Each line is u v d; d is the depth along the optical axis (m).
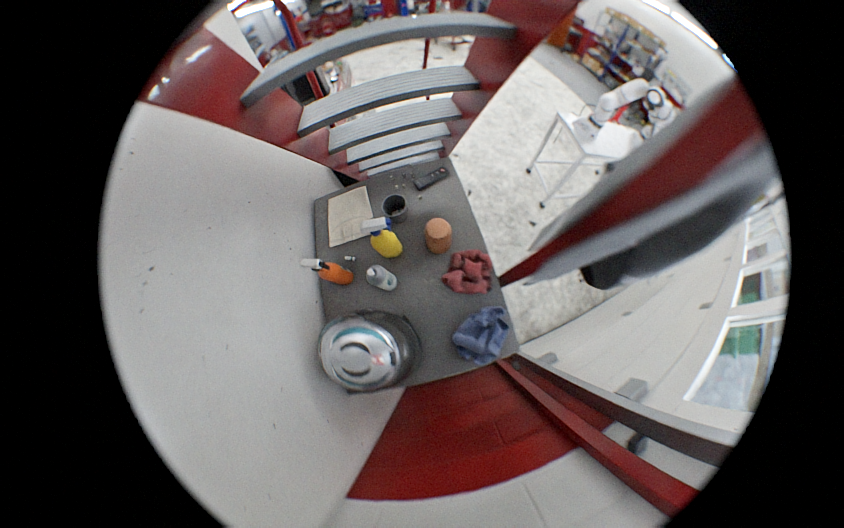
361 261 0.762
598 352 0.745
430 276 0.747
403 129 0.697
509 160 1.944
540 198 1.826
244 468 0.108
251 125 0.223
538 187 1.860
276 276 0.492
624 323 0.869
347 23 3.989
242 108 0.185
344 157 0.869
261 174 0.466
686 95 1.094
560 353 0.973
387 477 0.395
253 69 0.177
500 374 1.157
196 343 0.161
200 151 0.198
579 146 1.040
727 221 0.081
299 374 0.443
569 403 0.559
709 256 0.698
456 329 0.698
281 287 0.504
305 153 0.467
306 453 0.289
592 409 0.452
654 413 0.190
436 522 0.199
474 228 0.795
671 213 0.120
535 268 0.465
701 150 0.057
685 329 0.401
